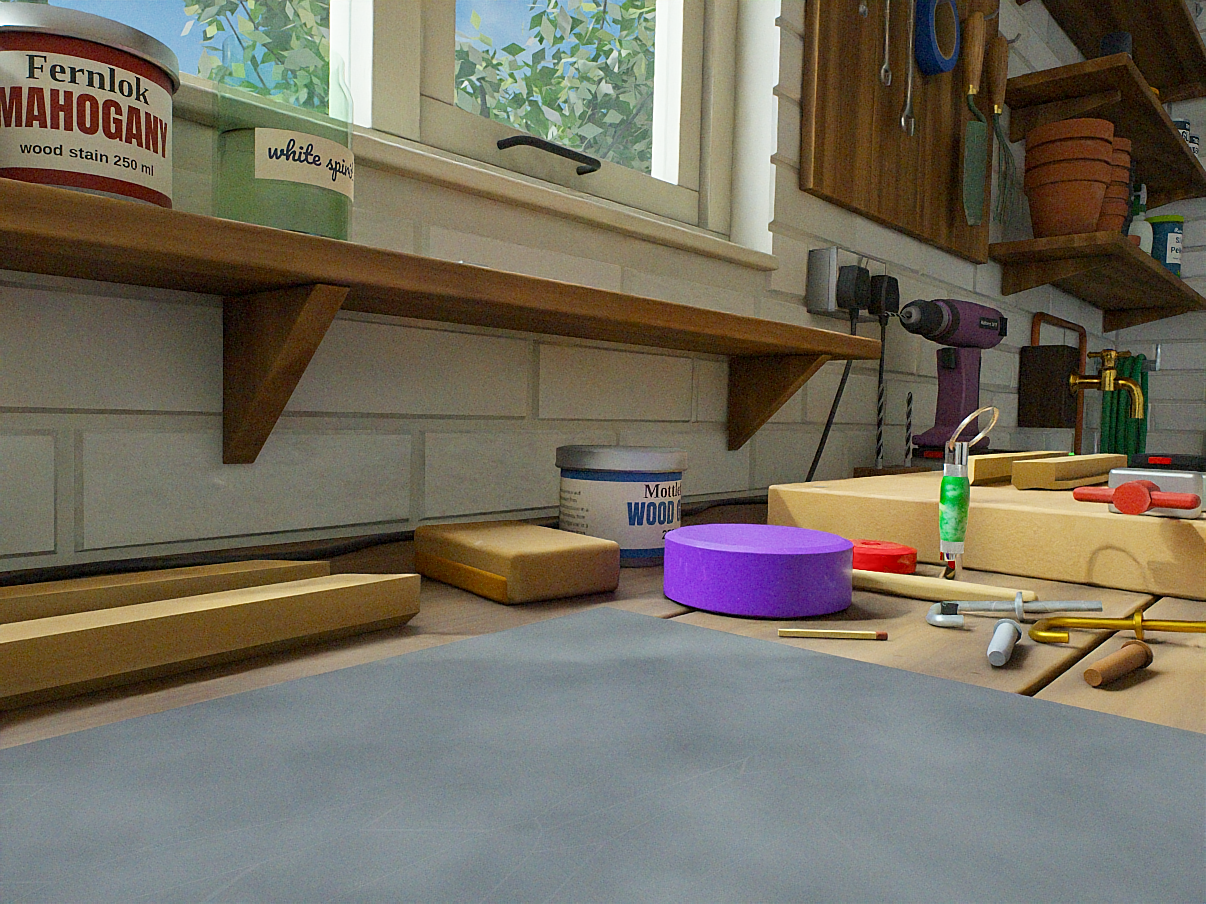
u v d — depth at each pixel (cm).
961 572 44.5
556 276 72.2
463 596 40.1
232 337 50.4
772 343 74.7
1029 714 24.8
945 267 135.3
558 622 34.3
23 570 43.6
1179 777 20.6
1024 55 158.0
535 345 71.2
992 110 134.6
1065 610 36.9
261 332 48.1
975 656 31.9
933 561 51.9
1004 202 134.2
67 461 46.4
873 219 113.8
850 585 39.0
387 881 15.2
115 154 37.4
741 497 93.0
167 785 18.8
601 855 16.3
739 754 21.3
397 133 66.3
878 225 116.9
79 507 46.7
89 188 36.8
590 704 24.7
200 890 14.8
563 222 73.2
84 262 40.0
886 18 105.1
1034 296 169.9
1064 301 186.0
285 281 44.5
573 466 48.9
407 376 61.6
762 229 97.6
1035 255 145.6
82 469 46.5
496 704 24.5
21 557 45.0
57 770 19.4
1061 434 189.6
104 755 20.3
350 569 46.1
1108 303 200.3
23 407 44.3
